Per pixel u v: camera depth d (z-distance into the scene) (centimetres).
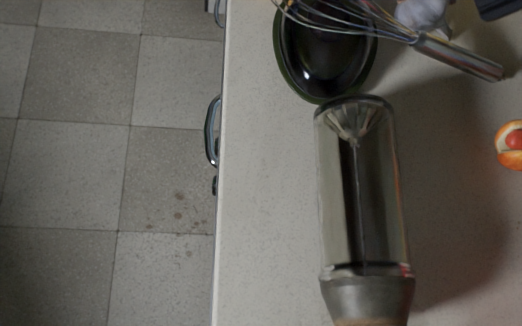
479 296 46.2
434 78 53.7
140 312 127.6
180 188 139.9
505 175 50.8
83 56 150.1
